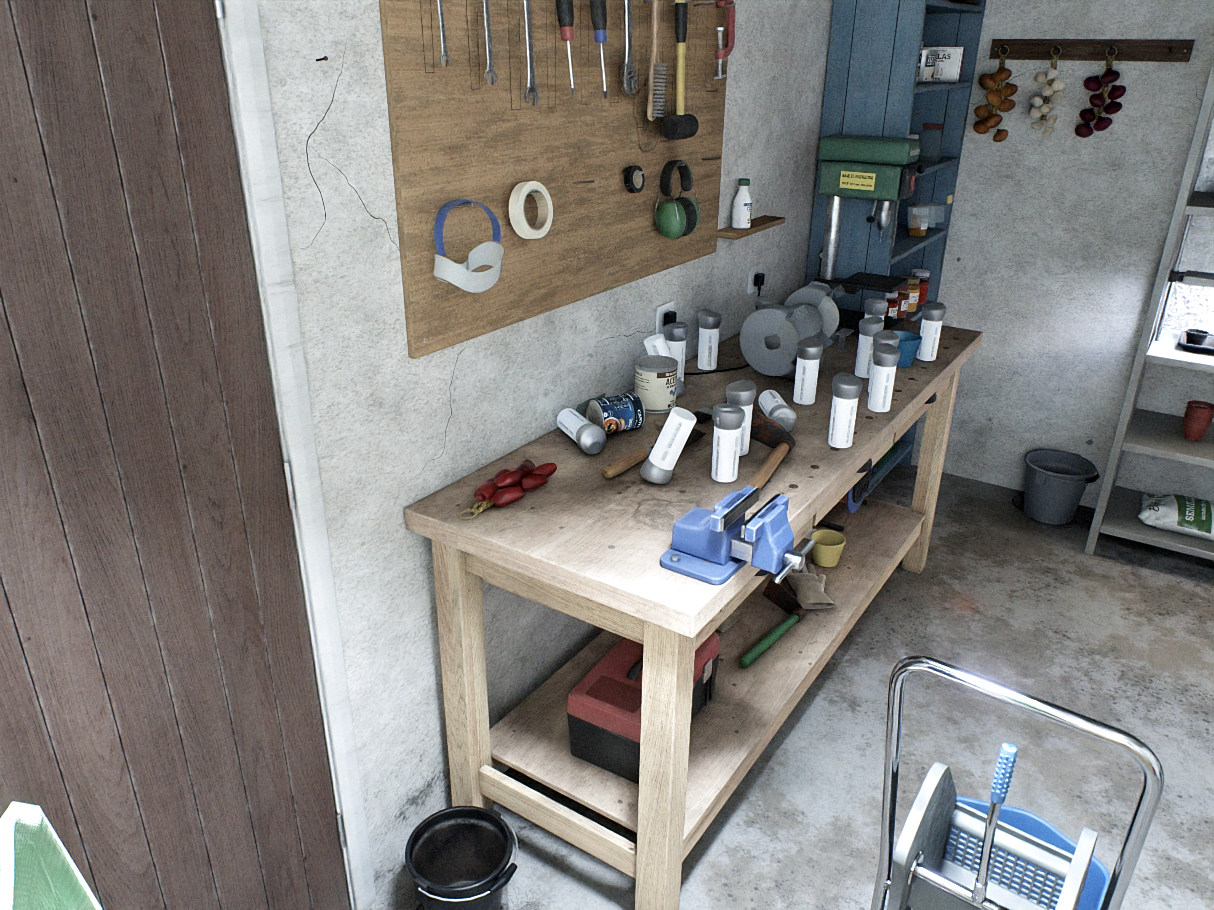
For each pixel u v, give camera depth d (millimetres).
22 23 1069
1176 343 3245
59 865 216
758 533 1506
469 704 1986
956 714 2615
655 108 2141
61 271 1171
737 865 2123
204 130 1286
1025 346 3747
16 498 1191
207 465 1420
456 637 1917
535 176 1889
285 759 1716
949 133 3597
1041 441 3840
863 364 2547
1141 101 3249
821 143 2829
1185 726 2578
